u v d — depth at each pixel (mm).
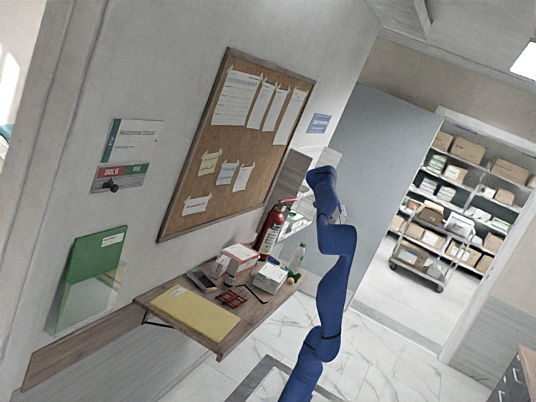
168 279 2174
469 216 8132
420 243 8344
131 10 1200
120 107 1334
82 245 1455
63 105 1180
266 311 2263
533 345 4458
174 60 1454
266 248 2756
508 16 2474
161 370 2664
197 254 2345
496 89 4313
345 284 1510
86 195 1380
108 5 1116
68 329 1624
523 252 4395
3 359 1374
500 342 4553
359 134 4563
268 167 2656
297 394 1689
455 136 8378
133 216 1659
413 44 4484
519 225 4367
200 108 1723
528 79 4063
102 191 1427
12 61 4452
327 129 3450
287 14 1999
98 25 1127
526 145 4272
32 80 1204
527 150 4285
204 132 1813
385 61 4611
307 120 2925
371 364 4192
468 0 2485
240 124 2055
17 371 1452
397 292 6094
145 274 1946
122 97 1322
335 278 1505
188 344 2881
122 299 1870
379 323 5027
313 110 2940
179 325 1892
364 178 4639
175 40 1413
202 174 1954
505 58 3582
